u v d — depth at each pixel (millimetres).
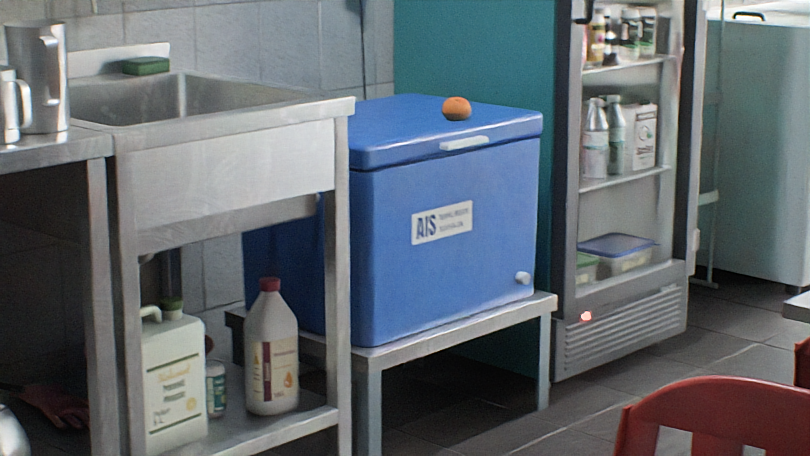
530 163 3546
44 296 3340
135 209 2699
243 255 3496
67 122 2647
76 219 2840
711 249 4740
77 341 3427
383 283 3247
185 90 3357
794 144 4547
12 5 3156
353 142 3169
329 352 3162
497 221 3496
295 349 3143
